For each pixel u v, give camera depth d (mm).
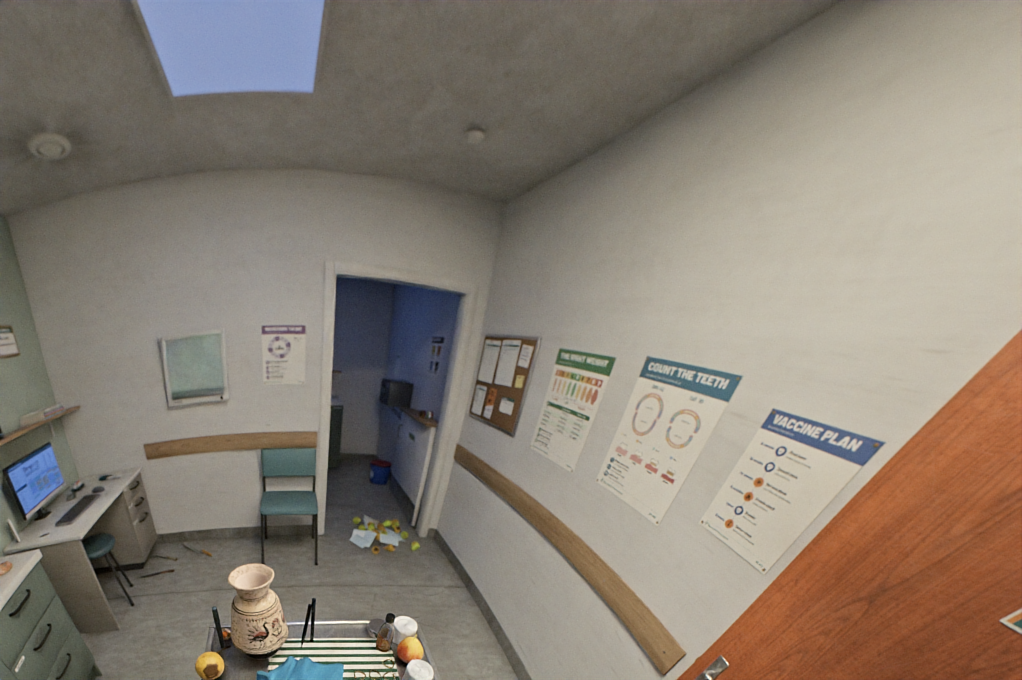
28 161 517
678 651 838
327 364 1848
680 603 824
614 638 1169
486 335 1544
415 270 1323
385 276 1365
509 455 1716
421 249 1212
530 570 1725
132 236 1067
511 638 1979
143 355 1685
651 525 897
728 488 563
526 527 1702
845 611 283
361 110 494
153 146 620
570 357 1022
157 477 2430
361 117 526
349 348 3333
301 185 941
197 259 1245
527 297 1108
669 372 621
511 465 1721
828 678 323
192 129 563
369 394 3823
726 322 391
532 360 1256
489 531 2097
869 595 238
